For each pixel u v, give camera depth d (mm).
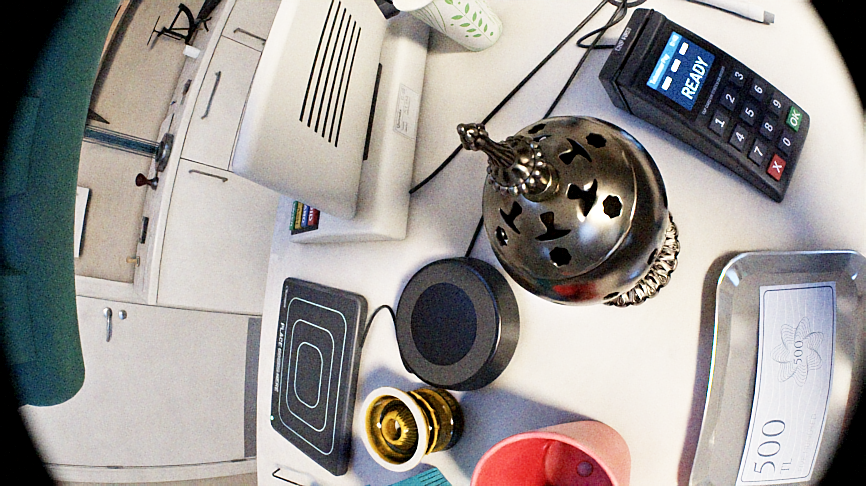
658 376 265
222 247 1486
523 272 184
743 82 210
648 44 242
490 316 323
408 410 340
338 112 358
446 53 448
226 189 1483
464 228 397
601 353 298
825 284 184
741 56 240
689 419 242
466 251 391
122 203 1443
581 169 158
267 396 581
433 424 334
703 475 217
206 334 1834
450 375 337
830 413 160
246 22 1432
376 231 403
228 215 1500
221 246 1482
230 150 1479
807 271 196
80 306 1267
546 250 168
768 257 213
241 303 1564
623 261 164
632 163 160
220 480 1826
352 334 448
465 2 341
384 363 435
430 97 452
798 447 171
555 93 354
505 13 403
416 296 373
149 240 1307
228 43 1386
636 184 156
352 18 357
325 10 309
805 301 194
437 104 443
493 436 342
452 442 358
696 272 259
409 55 433
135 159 1475
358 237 439
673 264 267
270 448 565
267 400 580
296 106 294
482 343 323
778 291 211
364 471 432
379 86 433
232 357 1956
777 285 212
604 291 176
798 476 164
